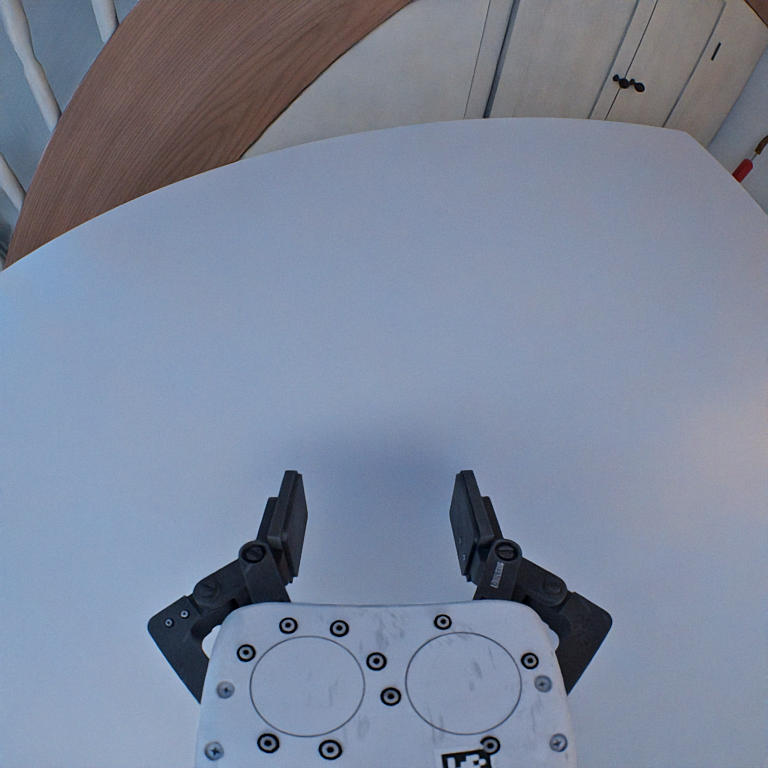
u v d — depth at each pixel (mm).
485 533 126
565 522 246
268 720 61
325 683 72
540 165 434
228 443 256
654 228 406
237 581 112
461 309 318
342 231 349
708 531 242
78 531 214
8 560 189
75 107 298
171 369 277
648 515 249
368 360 291
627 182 449
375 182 386
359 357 292
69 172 372
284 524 130
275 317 303
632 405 290
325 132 544
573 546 238
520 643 82
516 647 81
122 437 249
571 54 507
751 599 209
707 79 594
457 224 365
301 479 157
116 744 140
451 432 271
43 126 785
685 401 296
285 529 128
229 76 384
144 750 144
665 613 213
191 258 326
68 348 277
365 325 305
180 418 260
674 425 284
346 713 64
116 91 317
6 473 220
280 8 320
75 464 235
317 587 219
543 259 354
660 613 213
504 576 111
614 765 152
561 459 266
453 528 162
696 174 522
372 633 87
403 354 296
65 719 137
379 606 97
